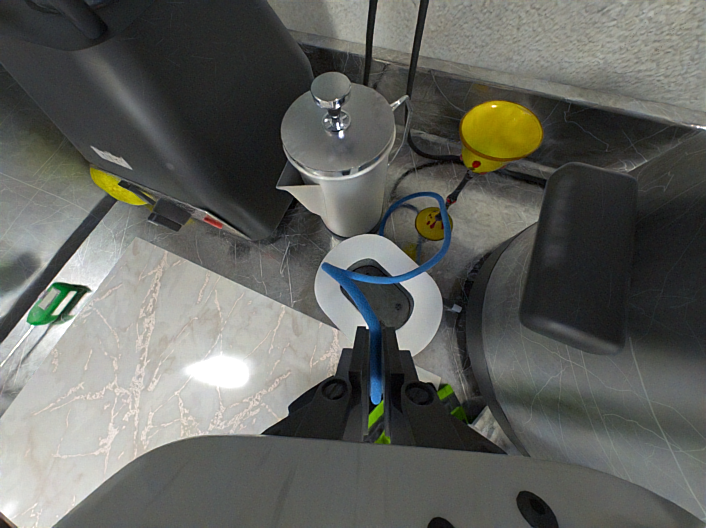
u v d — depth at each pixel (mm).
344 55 269
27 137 248
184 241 304
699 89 199
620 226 94
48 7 127
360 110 159
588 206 98
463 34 228
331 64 285
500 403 179
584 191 100
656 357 77
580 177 103
